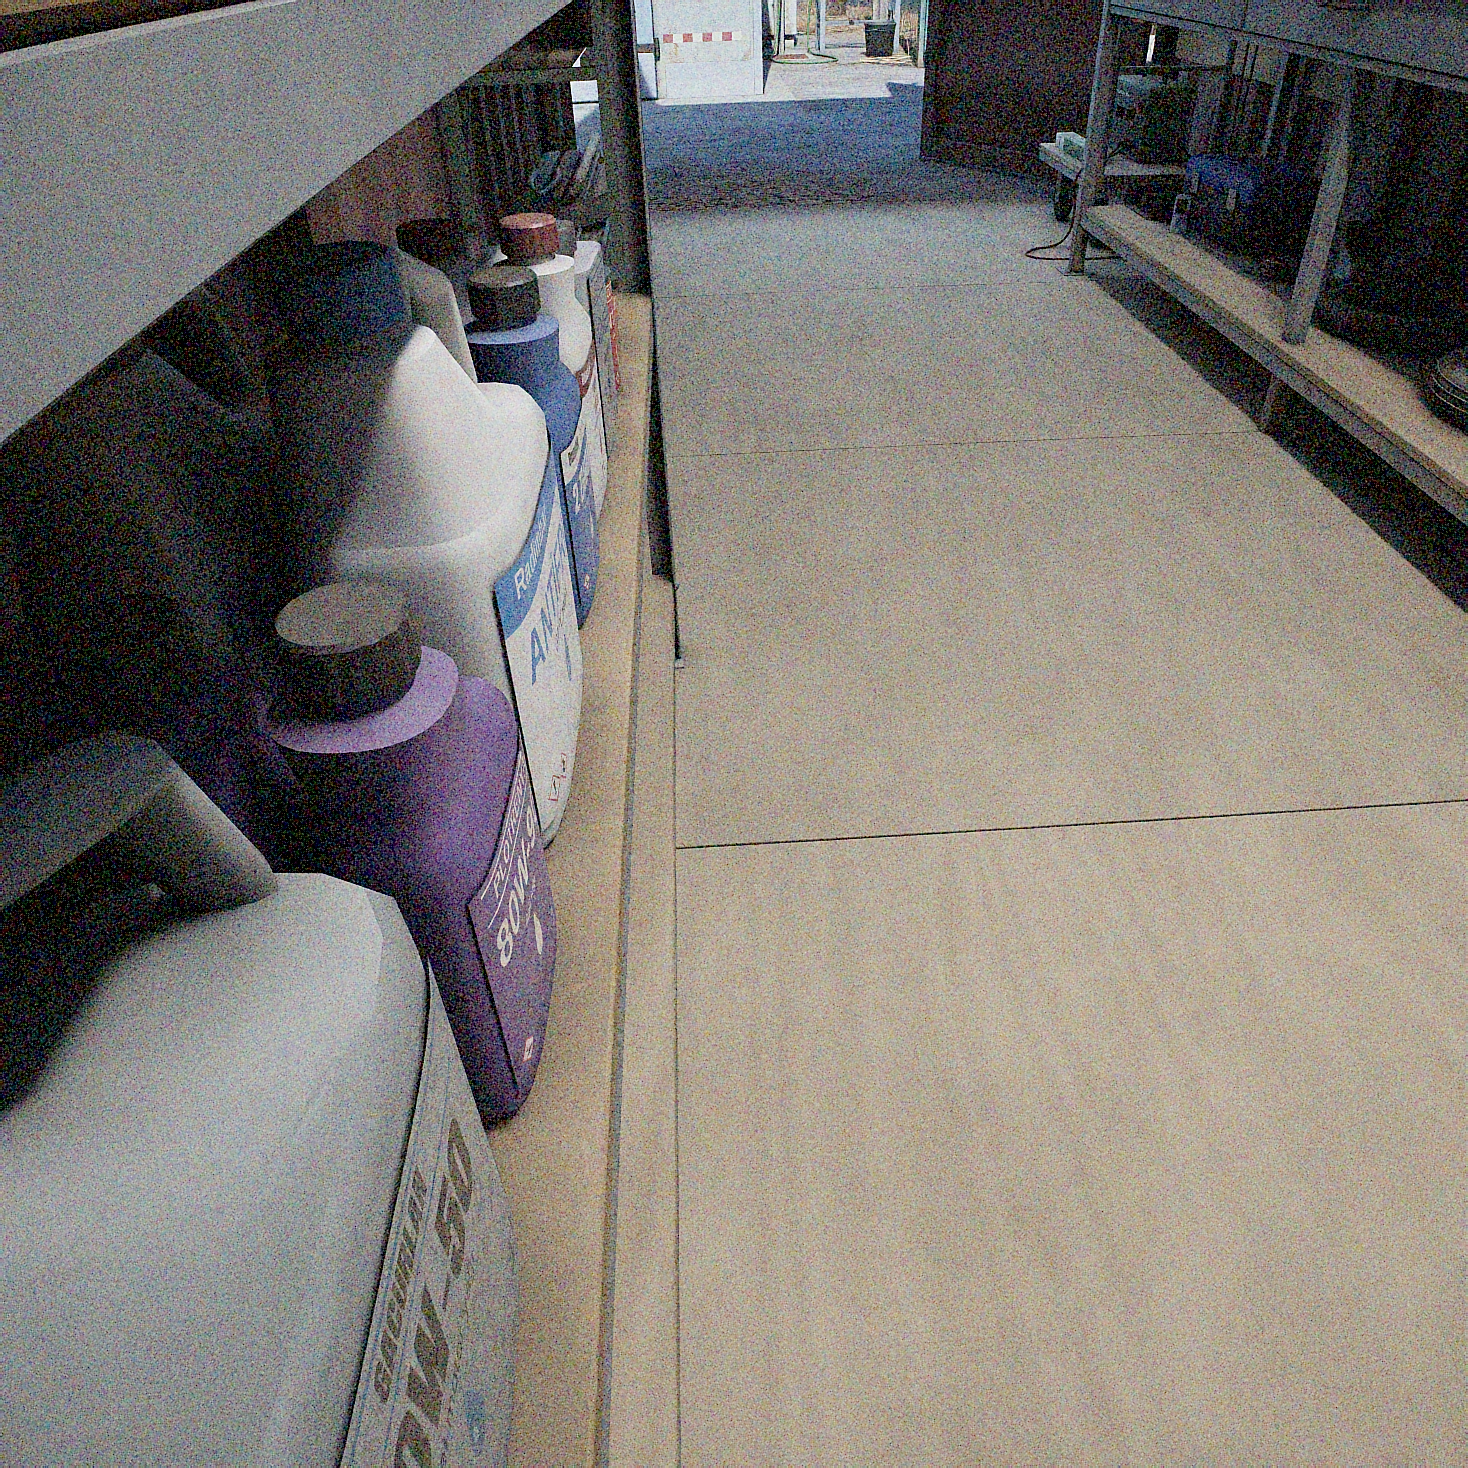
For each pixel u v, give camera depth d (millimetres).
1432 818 1335
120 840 235
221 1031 221
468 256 840
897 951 1195
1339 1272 895
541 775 517
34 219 83
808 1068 1078
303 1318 192
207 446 440
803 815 1377
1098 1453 796
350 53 166
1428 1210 934
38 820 182
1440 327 2081
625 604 743
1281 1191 956
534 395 619
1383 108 2674
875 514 2041
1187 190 2941
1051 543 1932
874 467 2210
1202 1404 819
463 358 547
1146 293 3142
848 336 2885
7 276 79
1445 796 1367
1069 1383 836
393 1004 254
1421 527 1948
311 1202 203
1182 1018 1110
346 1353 200
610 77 1204
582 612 710
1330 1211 939
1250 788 1391
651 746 1276
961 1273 909
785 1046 1100
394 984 258
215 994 232
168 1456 154
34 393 82
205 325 518
